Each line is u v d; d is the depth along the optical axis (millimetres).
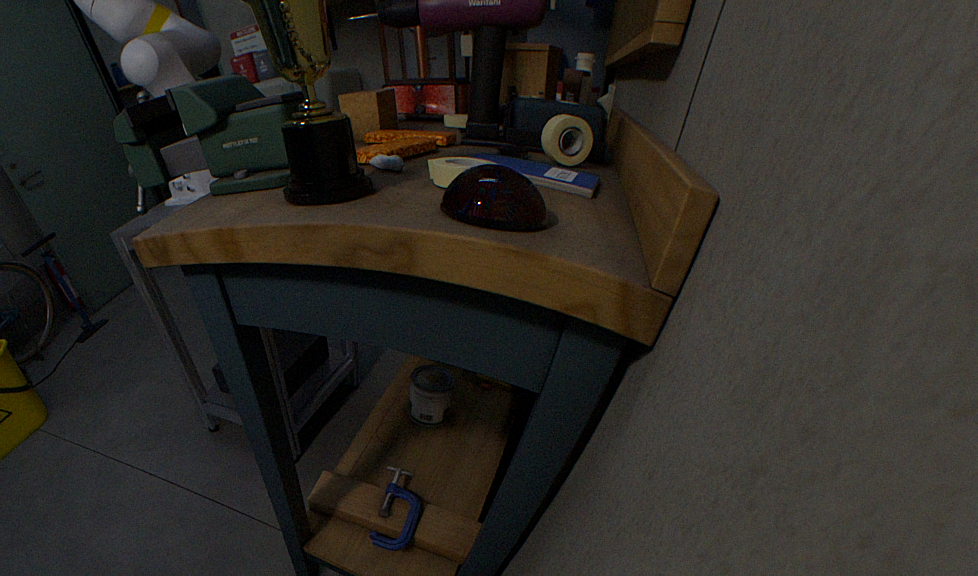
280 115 217
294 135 185
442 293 231
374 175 249
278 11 101
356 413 1221
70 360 2003
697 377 88
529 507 344
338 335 328
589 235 143
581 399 217
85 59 1065
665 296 109
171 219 302
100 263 2053
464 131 310
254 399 483
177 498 1270
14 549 1415
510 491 345
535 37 276
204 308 379
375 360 1312
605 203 161
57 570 1294
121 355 1831
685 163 73
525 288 166
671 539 93
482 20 141
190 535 1191
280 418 547
